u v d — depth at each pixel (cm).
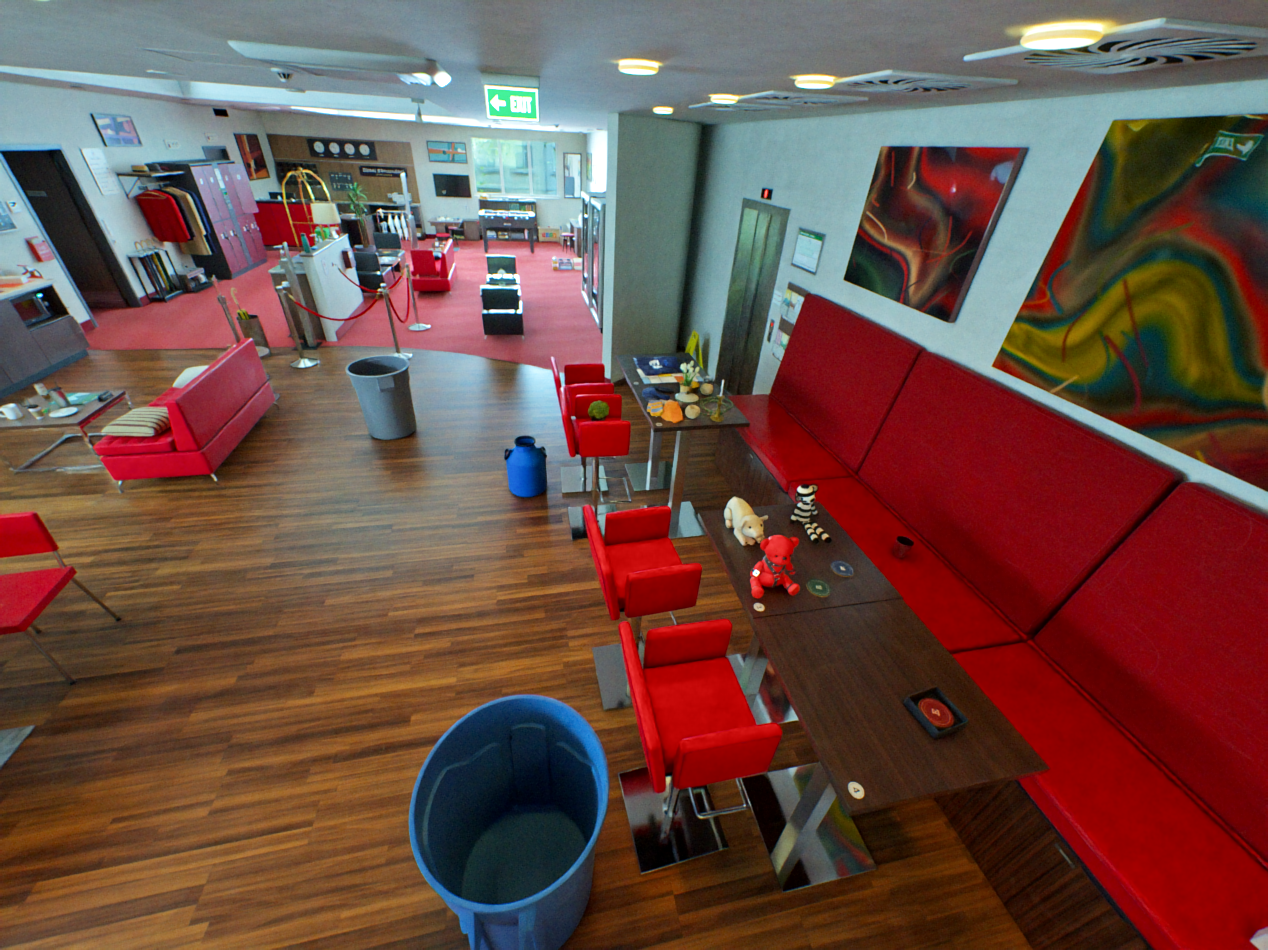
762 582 195.4
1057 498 215.2
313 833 210.9
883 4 97.3
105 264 743.7
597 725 254.8
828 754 144.3
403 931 186.5
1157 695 181.5
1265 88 159.2
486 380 612.9
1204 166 169.7
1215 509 169.5
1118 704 192.4
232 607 307.2
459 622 304.9
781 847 213.1
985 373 258.6
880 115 318.0
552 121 730.8
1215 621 168.2
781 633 179.8
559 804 218.4
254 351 483.9
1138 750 184.9
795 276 426.2
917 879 207.1
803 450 359.8
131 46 219.3
